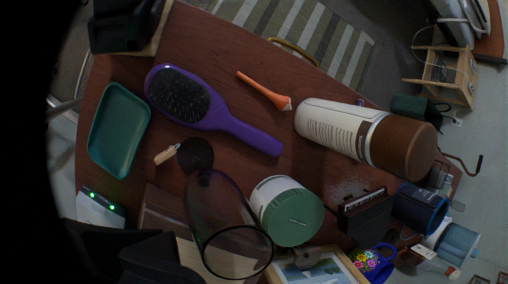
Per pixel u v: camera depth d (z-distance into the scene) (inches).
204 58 11.45
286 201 12.33
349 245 21.23
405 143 8.25
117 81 8.88
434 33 78.15
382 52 64.57
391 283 24.84
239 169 13.89
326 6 52.03
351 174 18.84
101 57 7.80
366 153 9.98
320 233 18.64
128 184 10.19
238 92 12.92
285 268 15.14
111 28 4.37
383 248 23.92
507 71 48.53
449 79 69.64
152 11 5.41
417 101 62.60
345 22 55.56
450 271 21.99
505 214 39.09
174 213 9.71
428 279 27.07
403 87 72.60
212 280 10.54
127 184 10.14
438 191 25.38
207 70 11.71
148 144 10.67
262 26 45.37
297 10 48.36
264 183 14.34
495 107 52.03
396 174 9.02
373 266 17.94
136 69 9.44
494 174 47.42
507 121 47.13
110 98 8.65
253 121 13.75
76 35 20.48
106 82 8.43
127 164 9.73
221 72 12.15
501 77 50.83
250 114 13.57
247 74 12.95
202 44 11.19
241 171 13.99
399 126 8.85
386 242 23.76
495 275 25.79
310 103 14.28
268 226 12.08
